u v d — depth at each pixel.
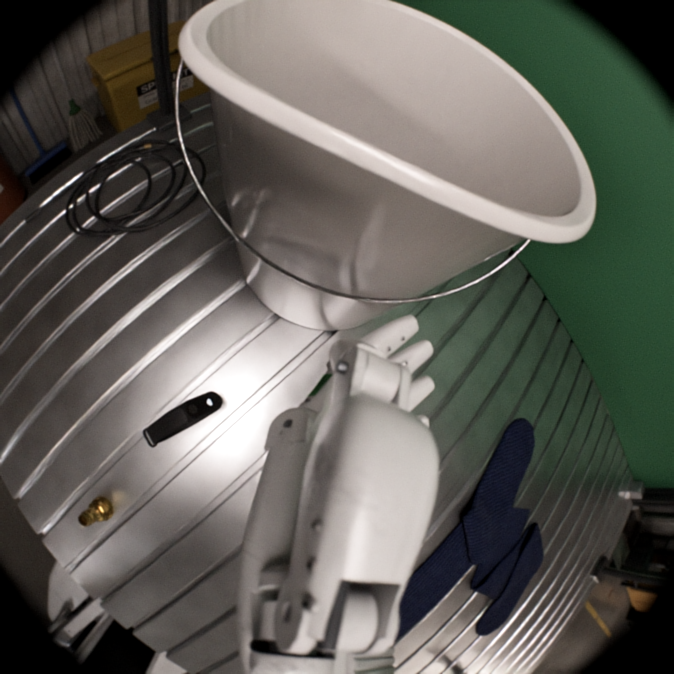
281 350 0.321
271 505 0.075
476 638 0.290
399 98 0.249
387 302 0.214
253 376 0.307
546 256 0.418
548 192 0.166
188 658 0.193
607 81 0.159
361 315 0.270
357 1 0.143
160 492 0.251
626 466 0.466
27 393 0.223
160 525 0.241
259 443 0.293
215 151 0.358
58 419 0.232
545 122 0.164
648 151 0.176
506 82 0.173
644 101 0.136
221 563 0.257
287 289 0.238
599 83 0.170
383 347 0.137
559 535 0.367
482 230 0.112
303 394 0.317
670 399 0.315
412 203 0.102
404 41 0.185
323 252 0.159
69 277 0.273
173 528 0.245
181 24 0.813
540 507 0.367
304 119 0.072
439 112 0.243
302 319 0.304
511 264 0.457
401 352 0.154
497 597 0.301
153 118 0.332
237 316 0.317
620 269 0.314
